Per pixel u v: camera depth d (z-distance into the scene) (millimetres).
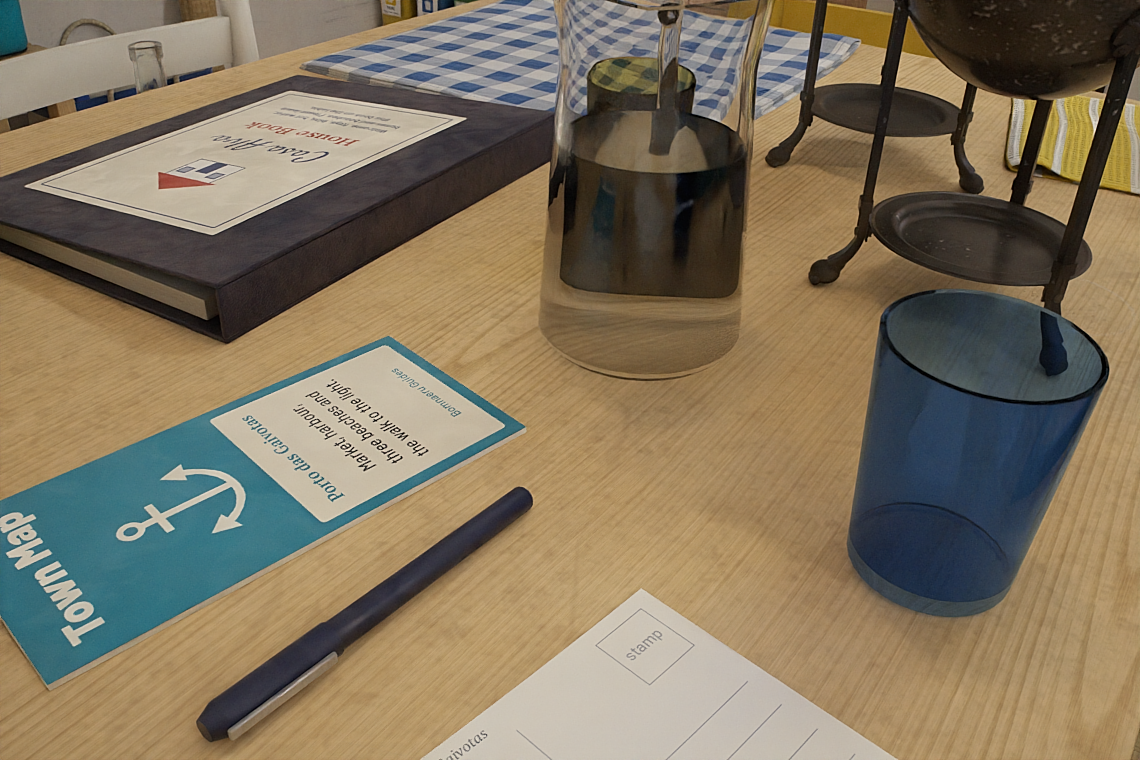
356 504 399
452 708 322
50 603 347
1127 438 459
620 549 387
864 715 324
